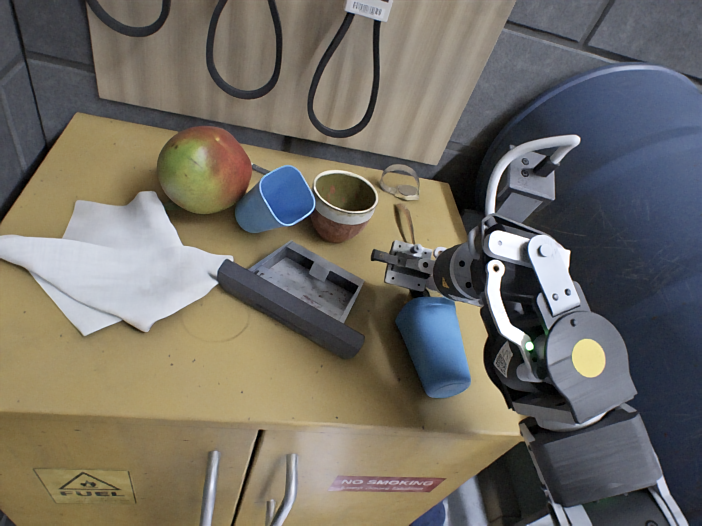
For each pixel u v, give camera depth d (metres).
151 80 0.655
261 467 0.523
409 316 0.505
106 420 0.401
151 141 0.666
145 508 0.607
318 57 0.647
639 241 0.484
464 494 1.199
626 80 0.636
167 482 0.539
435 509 1.089
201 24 0.605
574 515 0.333
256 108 0.698
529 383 0.342
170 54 0.631
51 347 0.421
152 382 0.424
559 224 0.575
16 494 0.535
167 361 0.442
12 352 0.408
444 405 0.492
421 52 0.651
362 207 0.628
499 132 0.769
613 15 0.641
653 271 0.460
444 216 0.736
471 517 1.162
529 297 0.345
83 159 0.602
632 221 0.500
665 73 0.658
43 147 0.722
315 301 0.493
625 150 0.550
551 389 0.343
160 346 0.450
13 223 0.503
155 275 0.494
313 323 0.481
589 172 0.564
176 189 0.496
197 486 0.556
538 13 0.632
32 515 0.597
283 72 0.660
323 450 0.497
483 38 0.643
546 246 0.317
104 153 0.621
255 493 0.591
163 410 0.409
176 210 0.584
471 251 0.360
